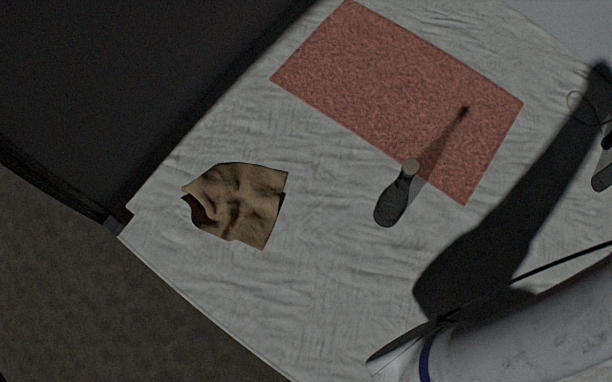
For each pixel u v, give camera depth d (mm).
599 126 1132
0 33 457
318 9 1260
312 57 1201
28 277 1820
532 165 1100
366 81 1175
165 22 857
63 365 1691
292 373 959
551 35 1238
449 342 634
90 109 818
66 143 807
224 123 1149
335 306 1005
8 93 571
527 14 1245
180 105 1116
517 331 496
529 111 1149
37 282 1814
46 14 548
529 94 1166
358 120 1140
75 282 1817
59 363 1693
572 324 413
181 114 1146
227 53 1152
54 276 1825
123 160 1034
